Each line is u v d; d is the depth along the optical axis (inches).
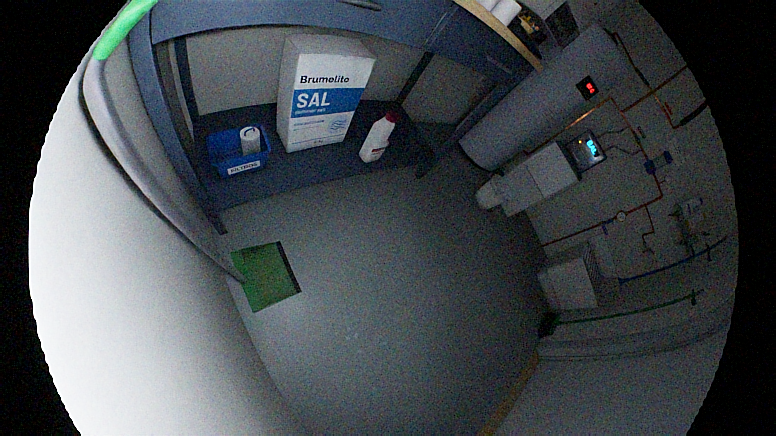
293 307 29.28
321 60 17.20
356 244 37.01
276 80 26.64
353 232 37.49
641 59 16.63
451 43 14.47
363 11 9.35
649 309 27.23
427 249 43.67
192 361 8.46
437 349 37.28
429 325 38.18
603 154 38.44
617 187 41.96
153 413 3.55
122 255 5.41
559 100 35.48
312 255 33.00
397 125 41.51
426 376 34.57
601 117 38.09
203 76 18.58
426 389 33.72
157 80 6.21
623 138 35.01
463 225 51.40
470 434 34.00
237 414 9.96
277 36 19.57
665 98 16.49
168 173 13.60
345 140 33.91
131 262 6.05
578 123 44.89
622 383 23.53
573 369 38.12
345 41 18.75
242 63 20.63
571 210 57.27
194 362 8.62
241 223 29.39
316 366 27.89
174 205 7.22
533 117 42.41
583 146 42.33
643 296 33.62
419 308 38.42
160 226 10.31
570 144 45.25
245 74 22.58
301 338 28.35
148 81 5.74
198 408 6.52
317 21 8.95
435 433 31.36
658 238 33.59
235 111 26.45
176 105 17.54
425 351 36.11
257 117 27.90
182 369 7.09
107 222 4.57
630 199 39.36
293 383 25.70
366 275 35.98
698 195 16.92
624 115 30.83
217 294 19.24
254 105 28.28
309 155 29.91
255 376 18.56
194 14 4.33
